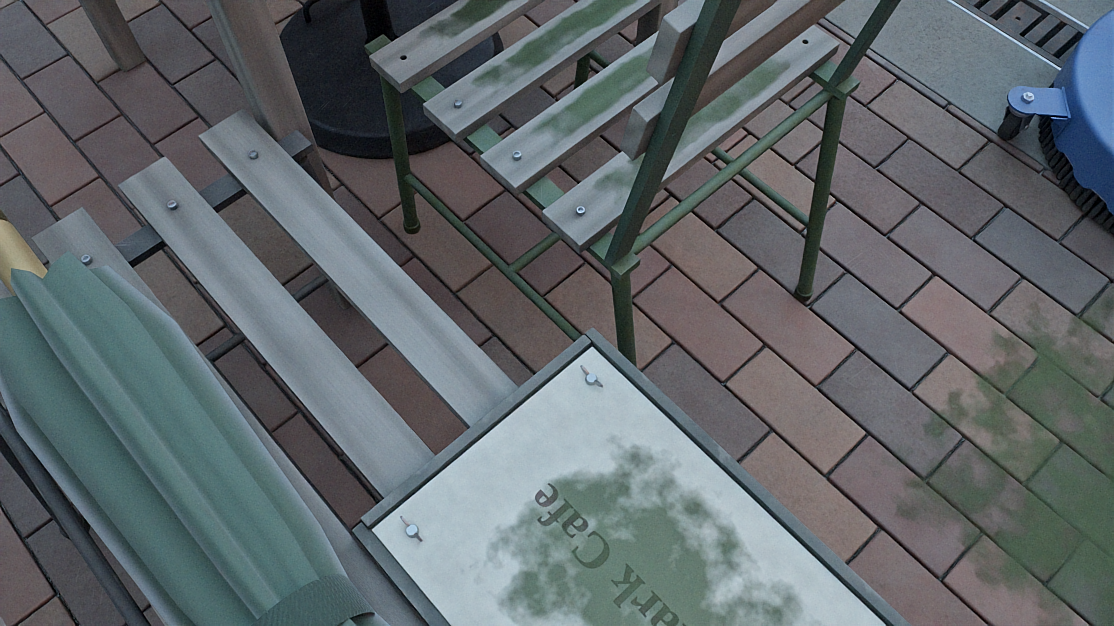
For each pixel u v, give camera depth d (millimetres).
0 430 937
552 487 846
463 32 1153
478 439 875
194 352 855
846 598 797
